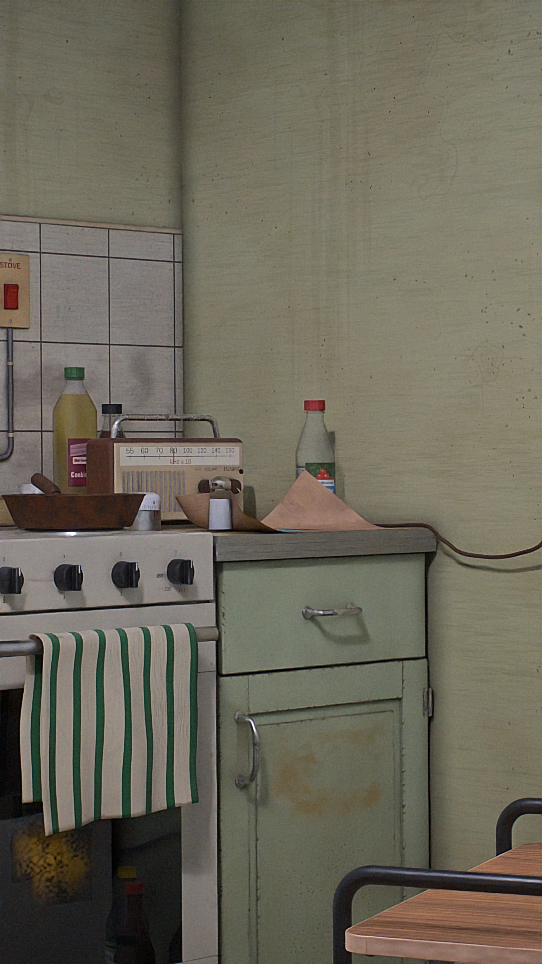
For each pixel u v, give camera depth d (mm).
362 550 3768
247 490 4215
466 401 3846
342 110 4038
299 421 4120
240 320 4223
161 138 4296
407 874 2115
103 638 3290
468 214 3838
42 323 4101
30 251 4083
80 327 4159
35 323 4091
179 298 4318
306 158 4101
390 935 2094
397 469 3956
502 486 3793
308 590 3703
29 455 4082
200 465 3995
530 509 3752
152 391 4274
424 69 3903
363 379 4009
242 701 3607
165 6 4303
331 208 4059
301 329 4114
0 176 4047
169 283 4302
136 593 3428
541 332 3733
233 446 4034
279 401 4155
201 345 4297
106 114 4208
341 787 3756
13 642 3197
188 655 3394
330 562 3736
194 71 4303
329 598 3735
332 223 4058
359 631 3781
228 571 3587
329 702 3736
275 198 4156
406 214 3935
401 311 3946
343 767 3759
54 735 3231
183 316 4331
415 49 3917
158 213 4291
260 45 4179
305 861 3702
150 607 3439
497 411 3799
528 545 3756
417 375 3921
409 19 3926
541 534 3737
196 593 3508
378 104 3978
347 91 4029
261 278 4184
